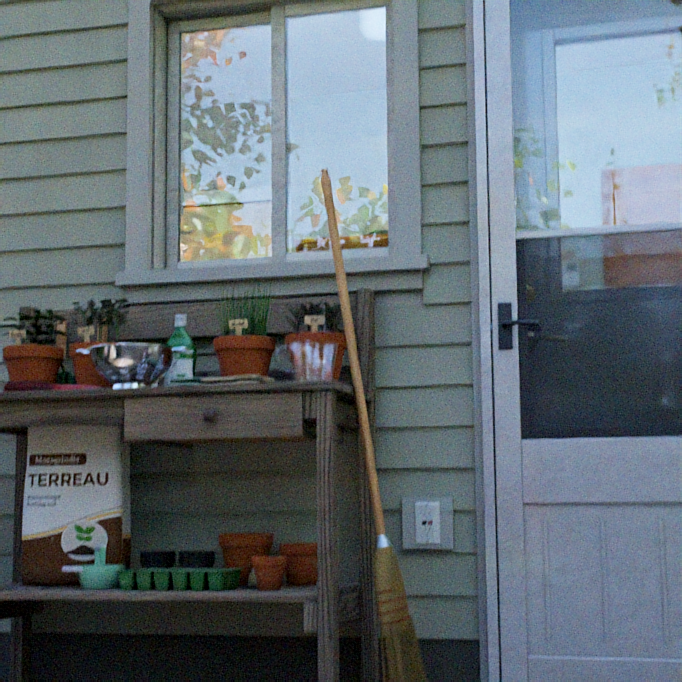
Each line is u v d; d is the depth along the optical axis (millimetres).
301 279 3639
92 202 3853
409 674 3084
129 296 3768
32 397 3253
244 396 3121
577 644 3298
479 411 3458
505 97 3521
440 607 3442
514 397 3410
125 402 3199
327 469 3046
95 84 3904
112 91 3883
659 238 3371
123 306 3550
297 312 3388
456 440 3487
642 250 3378
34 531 3467
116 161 3851
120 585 3206
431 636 3431
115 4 3923
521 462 3385
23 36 3996
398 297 3587
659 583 3266
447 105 3618
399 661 3024
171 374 3546
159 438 3164
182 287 3729
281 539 3573
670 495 3277
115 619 3668
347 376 3542
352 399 3376
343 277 3280
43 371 3551
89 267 3832
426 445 3505
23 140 3938
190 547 3636
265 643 3552
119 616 3667
